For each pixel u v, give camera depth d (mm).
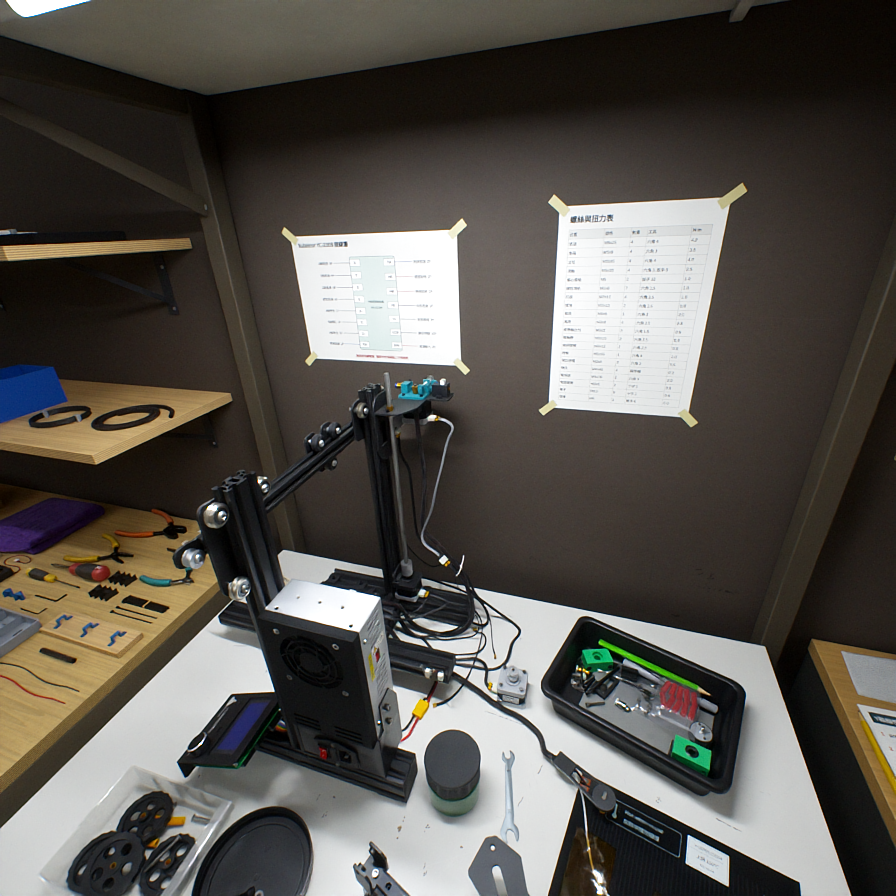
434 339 771
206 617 949
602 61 552
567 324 693
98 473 1243
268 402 917
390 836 547
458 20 491
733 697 645
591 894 490
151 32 487
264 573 487
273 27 489
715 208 577
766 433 672
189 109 690
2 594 956
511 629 820
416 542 984
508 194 645
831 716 694
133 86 611
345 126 674
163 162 790
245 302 833
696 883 495
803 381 629
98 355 1046
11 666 791
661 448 730
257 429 926
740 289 607
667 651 700
